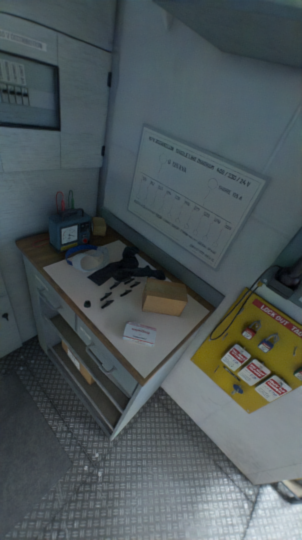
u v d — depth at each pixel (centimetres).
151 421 130.5
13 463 103.0
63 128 78.8
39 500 96.5
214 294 87.4
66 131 80.2
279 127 55.5
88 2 63.5
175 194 82.6
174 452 121.8
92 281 83.3
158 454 119.4
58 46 64.5
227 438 119.8
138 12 67.6
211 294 88.4
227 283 83.1
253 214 67.6
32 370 135.2
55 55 65.2
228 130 63.4
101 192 112.1
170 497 107.9
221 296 85.5
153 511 102.9
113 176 102.0
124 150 91.8
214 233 78.0
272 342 78.3
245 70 55.8
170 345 70.9
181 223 85.8
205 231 80.1
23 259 97.5
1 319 111.1
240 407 103.7
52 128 76.3
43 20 59.0
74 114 78.7
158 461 117.1
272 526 108.7
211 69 60.6
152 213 93.7
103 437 119.1
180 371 125.4
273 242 66.8
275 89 53.4
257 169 62.3
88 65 72.9
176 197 82.8
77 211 91.8
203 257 84.9
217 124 64.7
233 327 87.4
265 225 66.5
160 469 114.9
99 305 75.8
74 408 125.8
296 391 80.6
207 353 103.1
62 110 75.1
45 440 111.8
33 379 131.6
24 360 138.3
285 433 91.5
